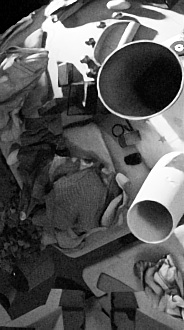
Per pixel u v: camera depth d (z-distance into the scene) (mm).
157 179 358
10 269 945
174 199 329
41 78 438
